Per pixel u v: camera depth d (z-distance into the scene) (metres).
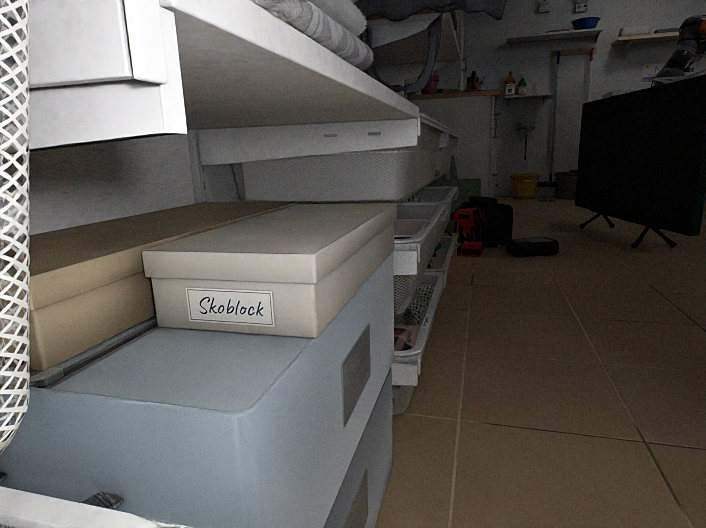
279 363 0.352
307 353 0.375
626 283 1.823
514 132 5.065
